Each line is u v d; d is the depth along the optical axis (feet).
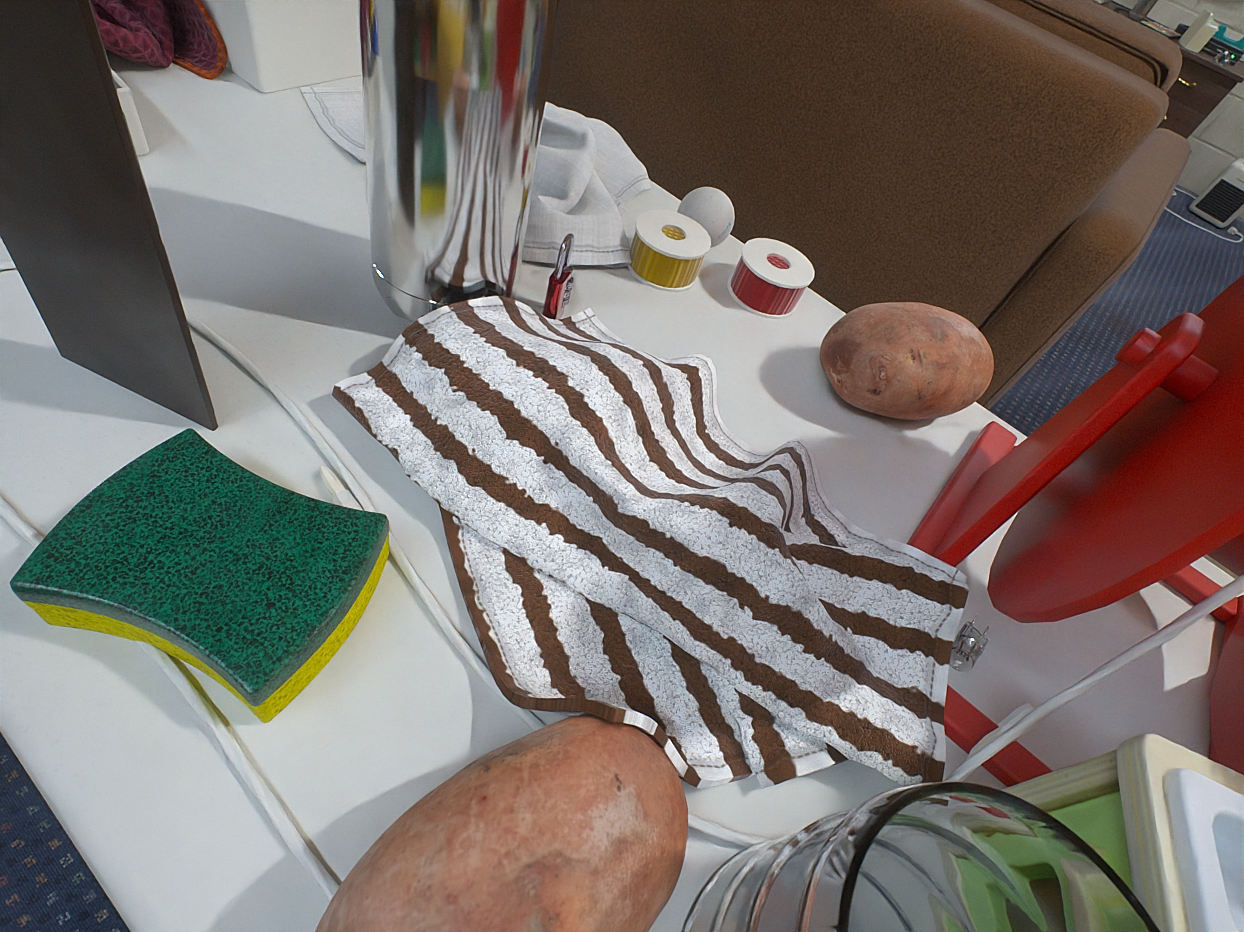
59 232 0.704
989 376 1.196
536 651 0.778
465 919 0.466
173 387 0.832
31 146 0.630
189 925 0.568
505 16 0.725
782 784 0.769
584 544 0.856
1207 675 1.039
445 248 0.927
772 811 0.747
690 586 0.809
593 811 0.537
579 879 0.505
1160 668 1.024
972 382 1.166
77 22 0.516
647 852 0.549
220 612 0.648
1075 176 3.493
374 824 0.646
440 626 0.778
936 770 0.758
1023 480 0.846
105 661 0.676
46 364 0.873
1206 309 0.971
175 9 1.415
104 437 0.829
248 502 0.726
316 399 0.945
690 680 0.807
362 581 0.718
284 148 1.302
